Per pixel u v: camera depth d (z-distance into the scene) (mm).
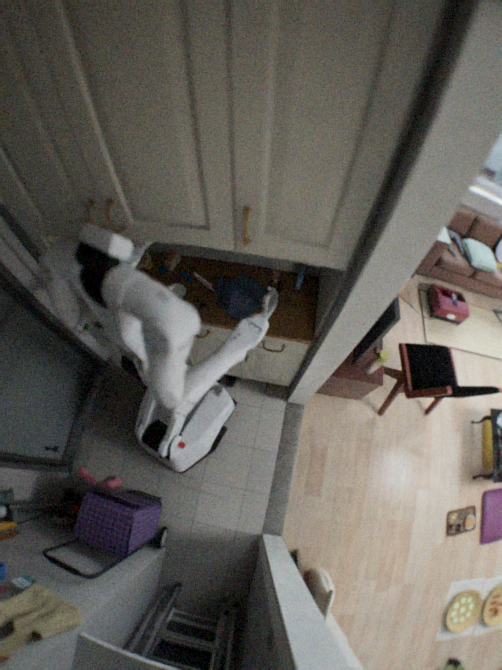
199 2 230
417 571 1341
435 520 1513
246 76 352
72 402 1805
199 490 1671
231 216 673
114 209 704
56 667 322
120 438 1811
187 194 629
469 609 1096
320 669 304
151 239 804
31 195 671
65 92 373
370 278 669
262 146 481
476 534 1409
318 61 305
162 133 479
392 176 484
